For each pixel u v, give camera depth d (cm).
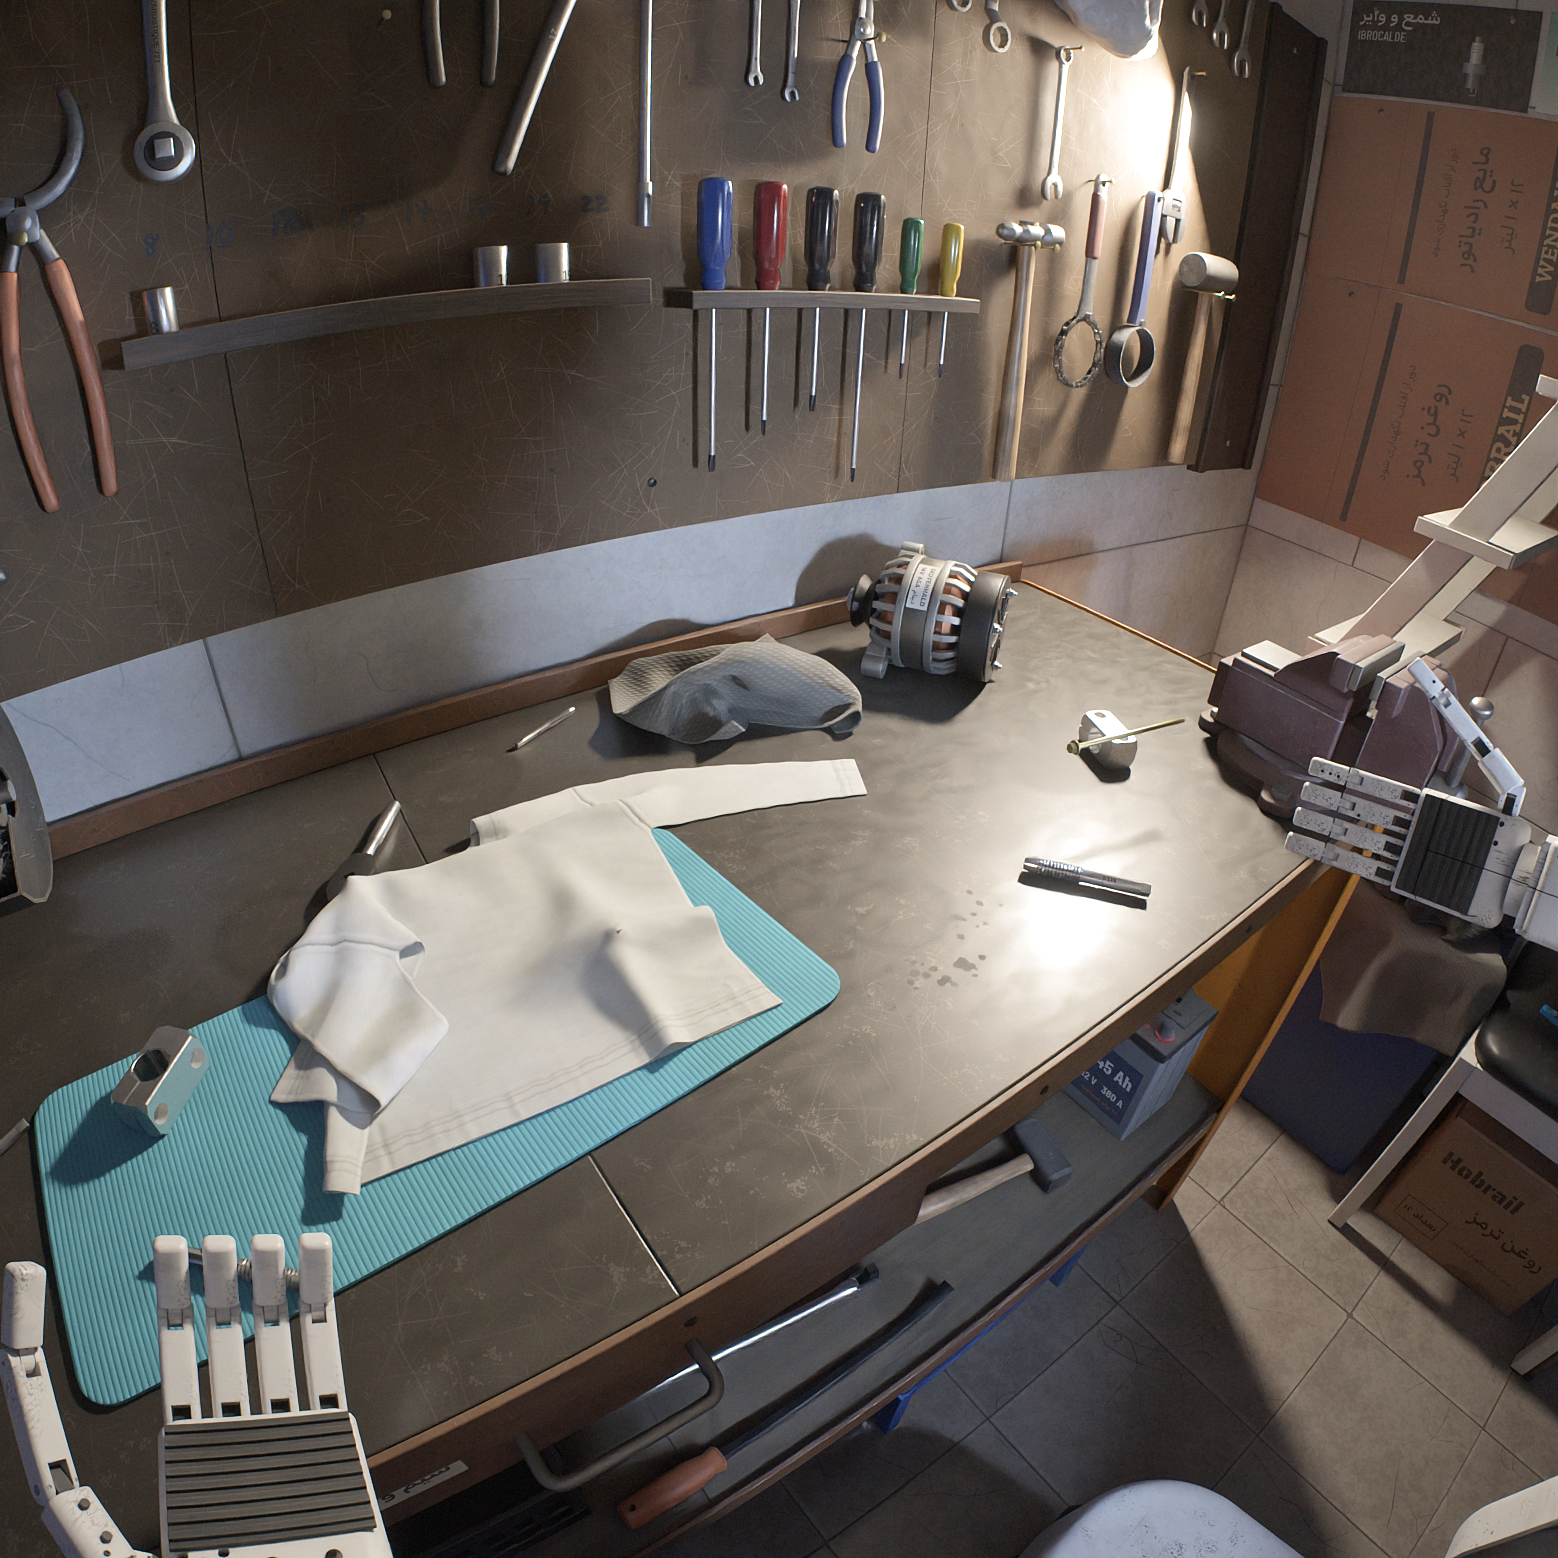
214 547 58.3
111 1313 33.1
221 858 63.6
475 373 64.0
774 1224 42.4
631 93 57.8
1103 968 58.6
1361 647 71.3
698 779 75.3
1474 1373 101.8
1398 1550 82.2
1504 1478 87.2
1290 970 103.1
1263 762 78.7
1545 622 116.6
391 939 54.9
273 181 47.1
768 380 80.4
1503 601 121.8
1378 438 129.9
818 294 73.3
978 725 85.8
